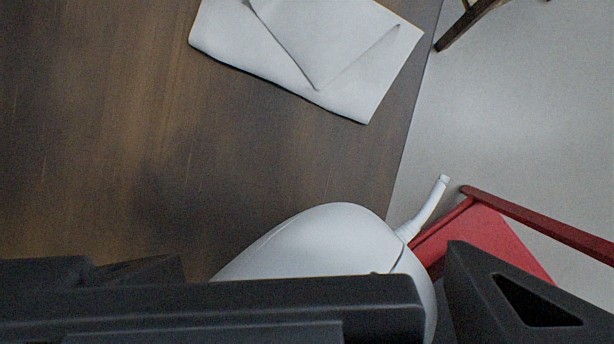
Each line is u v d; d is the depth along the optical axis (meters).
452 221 1.146
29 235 0.412
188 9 0.379
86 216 0.407
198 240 0.405
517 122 1.256
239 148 0.393
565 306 0.088
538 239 1.296
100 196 0.404
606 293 1.308
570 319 0.087
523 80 1.240
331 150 0.390
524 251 1.148
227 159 0.395
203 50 0.374
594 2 1.207
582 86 1.236
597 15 1.211
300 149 0.391
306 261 0.101
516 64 1.235
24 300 0.063
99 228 0.408
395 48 0.374
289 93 0.385
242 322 0.058
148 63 0.387
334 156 0.390
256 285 0.062
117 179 0.401
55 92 0.393
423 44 0.375
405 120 0.383
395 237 0.113
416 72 0.378
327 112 0.385
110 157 0.399
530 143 1.262
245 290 0.061
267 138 0.391
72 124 0.397
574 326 0.083
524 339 0.080
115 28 0.384
